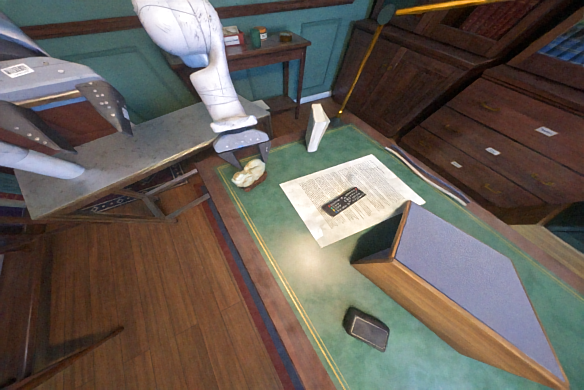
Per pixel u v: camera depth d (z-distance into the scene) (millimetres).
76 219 603
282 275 384
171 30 188
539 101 767
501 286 319
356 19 1291
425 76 1073
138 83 1080
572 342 329
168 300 920
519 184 990
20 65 175
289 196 493
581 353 320
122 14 793
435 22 976
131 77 1035
